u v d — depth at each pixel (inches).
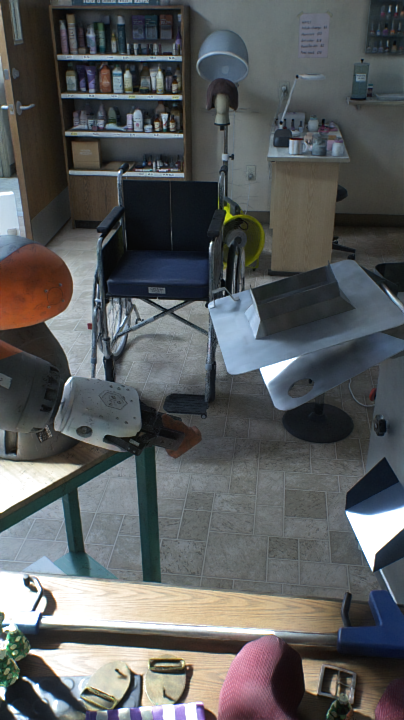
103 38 186.93
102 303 110.36
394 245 193.12
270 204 209.58
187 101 190.32
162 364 130.44
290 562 84.47
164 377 125.93
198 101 197.53
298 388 122.23
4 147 262.75
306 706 35.80
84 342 138.93
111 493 96.34
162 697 36.13
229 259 116.68
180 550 86.34
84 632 39.97
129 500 94.98
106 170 198.47
